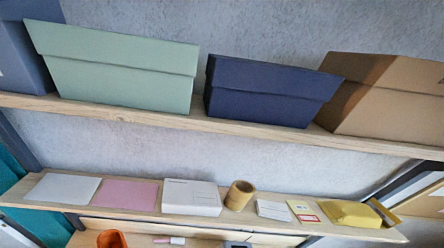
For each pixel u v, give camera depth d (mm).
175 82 267
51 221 888
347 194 736
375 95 272
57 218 942
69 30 225
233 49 381
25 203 534
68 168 689
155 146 589
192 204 536
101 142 586
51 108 292
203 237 1065
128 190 617
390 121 304
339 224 621
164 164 651
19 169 656
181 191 577
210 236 1050
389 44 364
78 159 650
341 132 322
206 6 333
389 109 288
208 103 310
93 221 968
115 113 294
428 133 319
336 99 322
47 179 612
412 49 368
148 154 617
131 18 350
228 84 271
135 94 284
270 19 343
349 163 609
